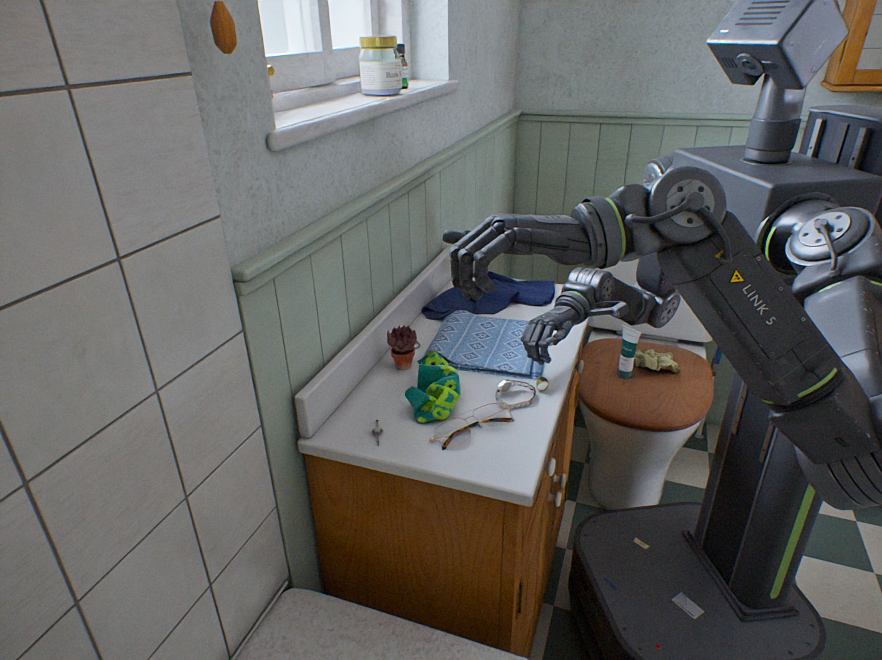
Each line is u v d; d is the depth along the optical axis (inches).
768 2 31.49
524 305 52.77
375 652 34.24
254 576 35.06
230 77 27.64
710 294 20.54
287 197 33.20
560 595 63.14
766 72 32.39
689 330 76.38
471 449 35.24
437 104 52.58
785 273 33.81
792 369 20.56
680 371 68.37
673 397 63.76
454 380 39.32
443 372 39.80
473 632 39.51
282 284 33.04
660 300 50.86
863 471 21.04
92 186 21.34
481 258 19.91
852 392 20.52
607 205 20.40
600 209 20.35
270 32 37.51
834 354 20.60
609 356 71.60
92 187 21.35
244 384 31.34
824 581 64.53
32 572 21.46
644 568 54.10
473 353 44.49
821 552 67.92
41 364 20.52
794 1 30.28
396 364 43.21
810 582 64.42
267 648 34.59
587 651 57.65
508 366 42.73
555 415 38.15
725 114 70.56
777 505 44.73
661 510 60.34
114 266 22.68
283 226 33.24
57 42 19.51
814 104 68.13
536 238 19.94
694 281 20.65
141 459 25.39
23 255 19.40
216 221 27.54
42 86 19.24
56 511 21.95
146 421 25.33
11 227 18.92
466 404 39.35
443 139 55.28
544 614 61.18
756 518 46.83
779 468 43.73
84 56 20.41
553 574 65.49
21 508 20.67
